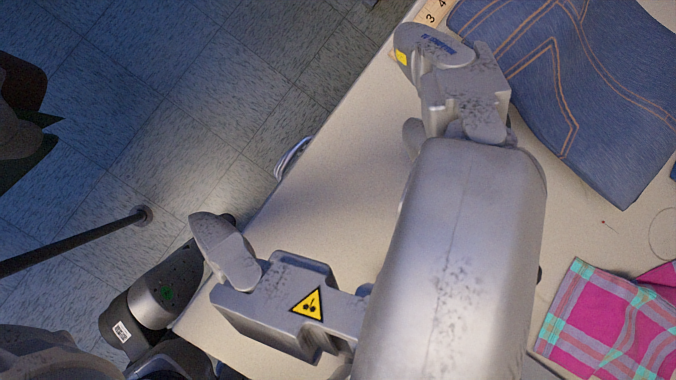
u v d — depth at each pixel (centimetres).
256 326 12.2
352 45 137.6
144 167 126.5
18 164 71.1
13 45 117.9
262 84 132.4
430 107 13.3
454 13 46.9
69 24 120.5
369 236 48.3
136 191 126.4
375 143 48.0
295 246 46.7
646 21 51.1
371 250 48.5
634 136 49.5
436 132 14.0
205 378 60.7
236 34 130.1
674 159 56.6
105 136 123.9
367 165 47.9
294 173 46.3
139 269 127.6
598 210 54.5
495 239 9.0
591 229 54.4
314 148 46.6
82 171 123.1
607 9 48.6
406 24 17.7
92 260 124.8
